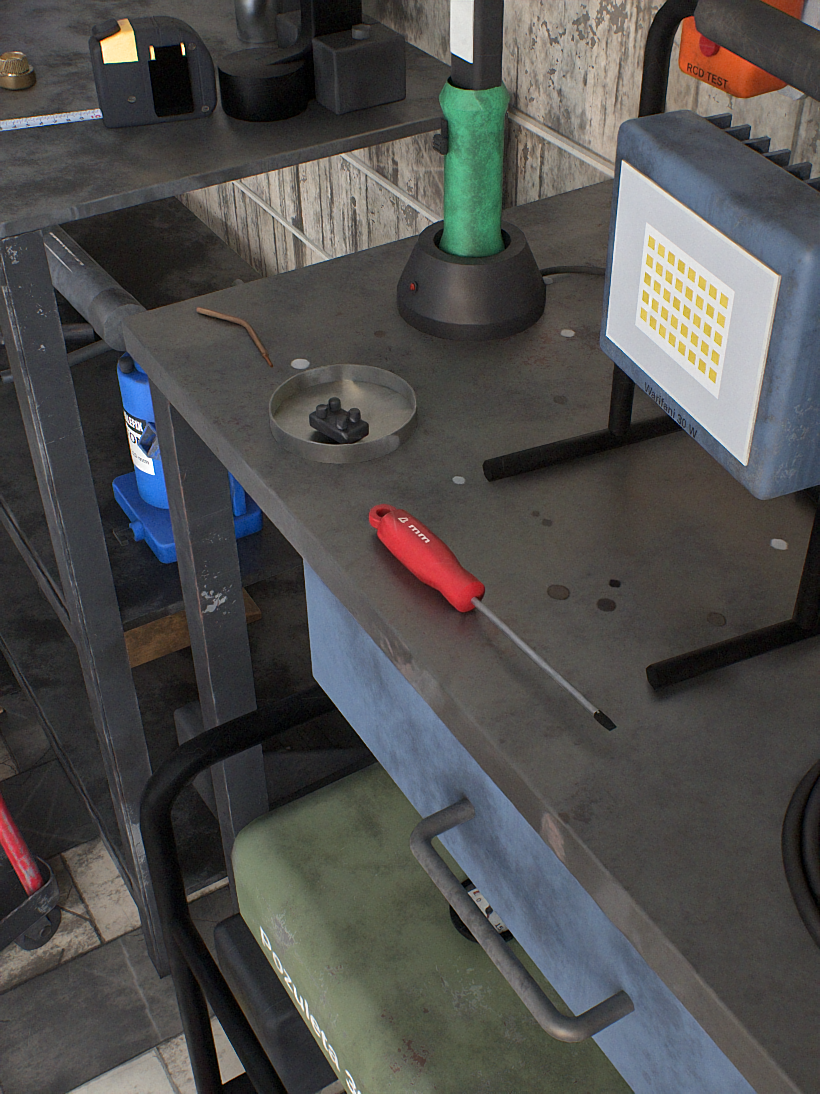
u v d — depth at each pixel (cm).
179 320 85.7
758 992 48.1
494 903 65.3
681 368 60.3
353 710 74.0
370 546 67.8
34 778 167.7
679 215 57.2
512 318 83.1
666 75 61.3
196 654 103.8
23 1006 143.1
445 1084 79.0
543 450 72.2
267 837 93.3
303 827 93.7
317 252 154.7
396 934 86.9
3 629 171.2
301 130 101.8
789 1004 47.7
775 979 48.5
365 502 70.7
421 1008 82.8
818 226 51.7
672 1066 54.2
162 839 97.2
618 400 72.0
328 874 90.6
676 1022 52.6
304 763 147.9
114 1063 138.0
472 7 73.9
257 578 121.0
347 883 90.0
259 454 74.2
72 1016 142.1
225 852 119.9
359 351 82.6
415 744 67.4
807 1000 47.8
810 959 49.1
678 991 50.2
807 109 83.4
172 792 95.1
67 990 144.5
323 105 105.6
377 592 65.1
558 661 61.2
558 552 67.3
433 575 64.0
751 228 52.9
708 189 55.1
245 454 74.2
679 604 64.2
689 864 52.4
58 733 157.2
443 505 70.4
